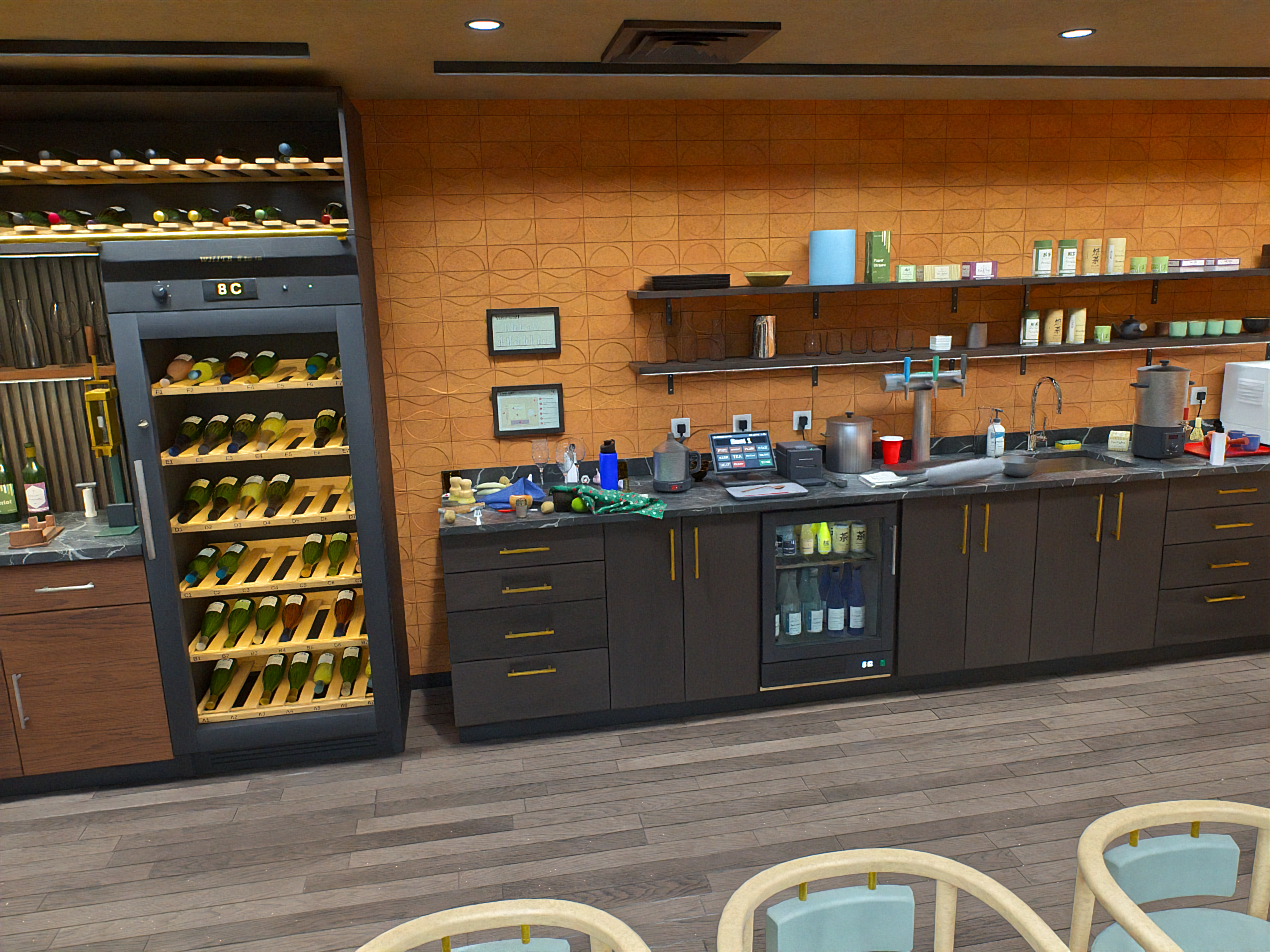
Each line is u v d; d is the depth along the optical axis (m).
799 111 3.867
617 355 3.938
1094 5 2.522
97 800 3.283
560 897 2.703
